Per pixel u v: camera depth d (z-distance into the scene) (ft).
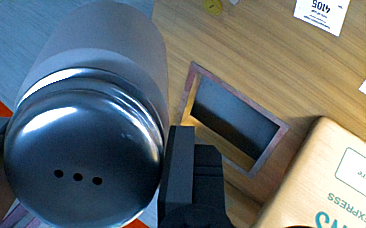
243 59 1.689
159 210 0.244
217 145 2.275
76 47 0.325
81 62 0.320
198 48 1.816
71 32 0.385
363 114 1.454
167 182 0.260
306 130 1.718
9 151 0.258
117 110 0.259
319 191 1.351
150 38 0.460
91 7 0.504
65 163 0.264
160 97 0.346
